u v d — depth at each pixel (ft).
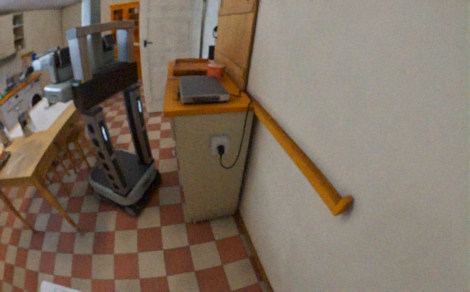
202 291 2.935
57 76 1.846
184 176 3.128
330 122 1.507
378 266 0.993
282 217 2.484
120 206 3.805
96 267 2.637
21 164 1.617
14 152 1.718
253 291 3.074
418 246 0.704
